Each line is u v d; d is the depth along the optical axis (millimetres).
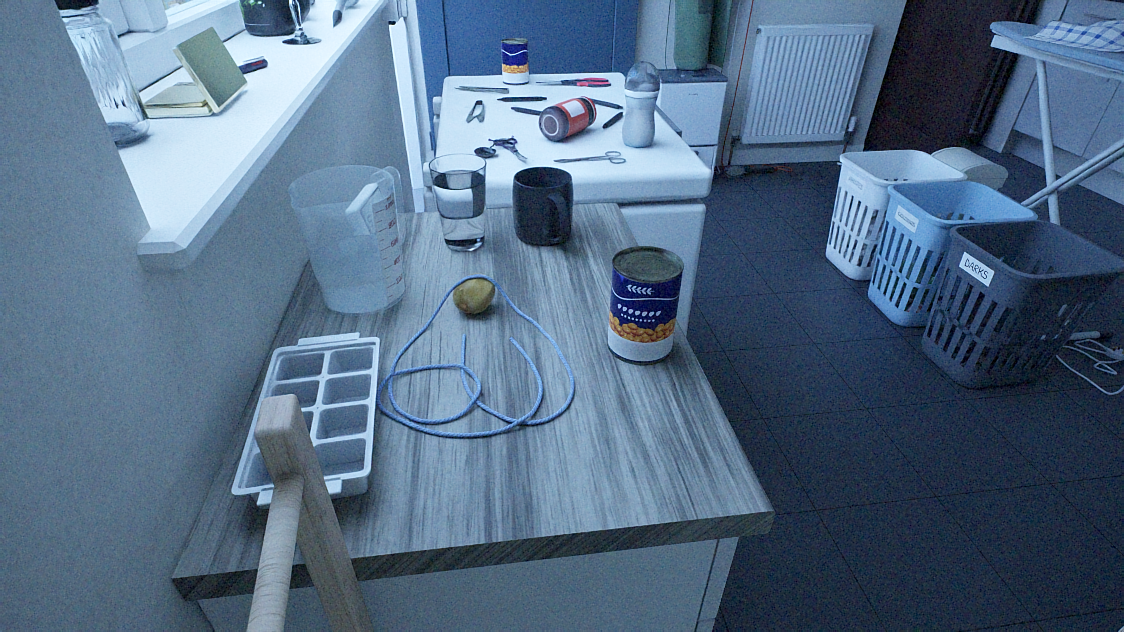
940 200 2282
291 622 517
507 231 935
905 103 3388
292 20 1132
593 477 536
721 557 553
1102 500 1615
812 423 1847
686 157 1214
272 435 337
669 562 543
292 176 817
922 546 1495
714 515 504
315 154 938
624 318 640
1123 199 3214
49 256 354
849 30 3221
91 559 371
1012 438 1801
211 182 540
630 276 616
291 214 801
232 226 612
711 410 608
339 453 532
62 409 356
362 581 497
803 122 3484
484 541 481
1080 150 3374
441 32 2874
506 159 1197
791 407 1905
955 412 1892
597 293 789
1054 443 1786
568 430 583
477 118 1409
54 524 343
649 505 511
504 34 2952
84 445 372
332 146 1050
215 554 470
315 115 954
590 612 573
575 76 1774
